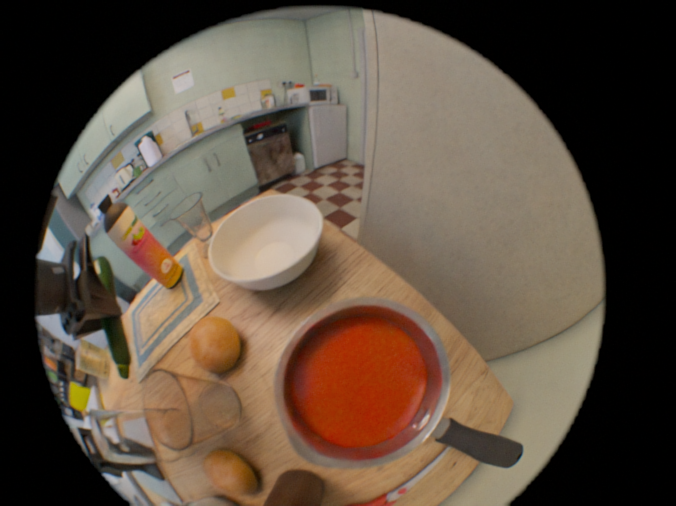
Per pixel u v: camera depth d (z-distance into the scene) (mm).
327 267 240
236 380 176
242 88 807
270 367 183
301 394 136
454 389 148
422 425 94
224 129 857
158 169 702
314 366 147
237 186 1381
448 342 177
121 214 102
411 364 139
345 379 140
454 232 221
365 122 1323
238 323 211
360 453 95
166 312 221
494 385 133
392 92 115
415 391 127
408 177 225
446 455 104
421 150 170
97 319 93
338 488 105
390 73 84
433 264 304
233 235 234
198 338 155
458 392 145
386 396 129
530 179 56
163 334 203
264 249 257
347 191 1549
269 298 224
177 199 1023
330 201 1476
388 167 239
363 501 90
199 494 75
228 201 1484
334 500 95
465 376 152
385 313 149
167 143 802
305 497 72
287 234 258
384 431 113
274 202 236
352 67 689
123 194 548
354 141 1658
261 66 625
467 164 129
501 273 175
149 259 173
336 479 113
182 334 202
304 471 116
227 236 224
